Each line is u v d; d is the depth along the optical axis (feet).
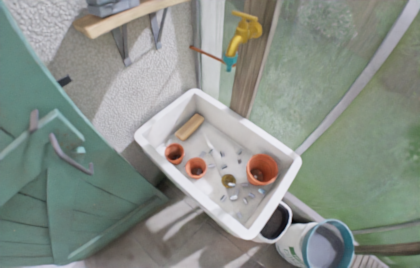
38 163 0.823
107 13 0.770
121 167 1.654
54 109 0.784
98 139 1.201
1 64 0.416
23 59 0.494
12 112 0.579
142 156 2.767
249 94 1.918
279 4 1.041
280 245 2.854
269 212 1.619
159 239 3.214
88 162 1.268
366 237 2.098
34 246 1.290
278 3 1.021
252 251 3.107
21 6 0.529
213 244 3.199
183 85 2.533
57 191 1.095
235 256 3.057
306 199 2.806
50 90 0.701
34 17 0.644
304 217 2.998
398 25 0.582
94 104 1.508
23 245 1.128
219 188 2.309
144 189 2.388
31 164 0.781
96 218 1.969
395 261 1.750
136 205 2.596
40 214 1.139
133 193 2.234
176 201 3.694
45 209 1.162
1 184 0.641
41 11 0.659
